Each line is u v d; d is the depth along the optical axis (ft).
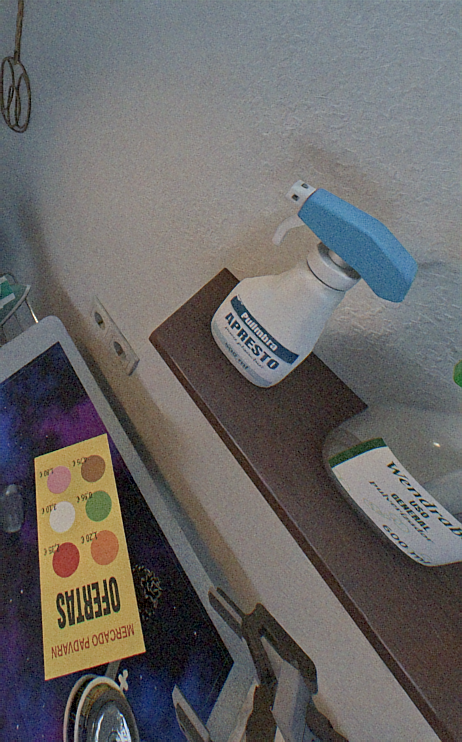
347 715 1.517
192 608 1.727
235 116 1.412
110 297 2.468
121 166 2.082
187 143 1.640
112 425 2.276
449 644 0.810
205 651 1.632
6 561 1.760
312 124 1.184
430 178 0.965
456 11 0.867
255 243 1.447
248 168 1.408
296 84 1.201
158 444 2.324
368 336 1.167
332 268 0.925
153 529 1.924
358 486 0.942
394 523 0.887
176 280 1.879
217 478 1.912
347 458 0.965
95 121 2.212
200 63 1.499
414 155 0.984
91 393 2.403
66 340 2.659
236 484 1.802
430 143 0.952
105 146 2.175
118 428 2.268
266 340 1.100
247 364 1.180
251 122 1.361
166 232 1.872
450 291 0.976
